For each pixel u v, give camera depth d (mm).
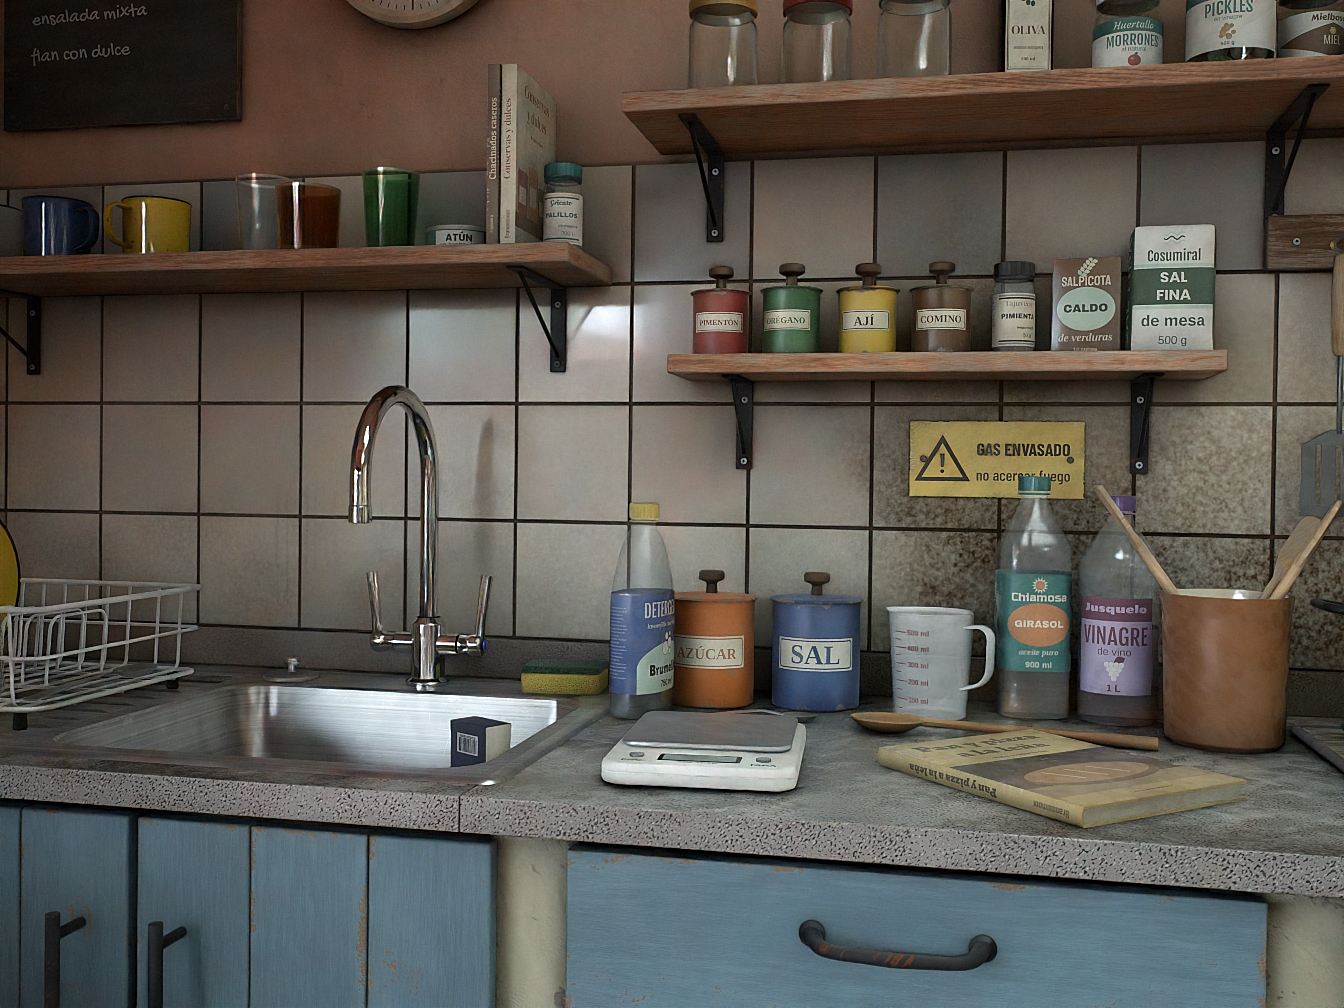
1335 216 1435
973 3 1542
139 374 1773
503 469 1663
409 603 1693
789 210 1582
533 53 1658
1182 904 944
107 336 1783
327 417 1714
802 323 1473
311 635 1712
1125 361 1377
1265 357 1470
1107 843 945
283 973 1097
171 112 1755
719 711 1443
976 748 1184
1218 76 1289
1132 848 942
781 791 1077
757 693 1565
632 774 1081
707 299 1506
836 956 956
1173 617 1287
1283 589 1265
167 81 1756
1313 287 1458
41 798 1134
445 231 1546
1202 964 942
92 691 1413
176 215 1641
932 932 982
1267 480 1470
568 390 1645
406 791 1064
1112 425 1505
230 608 1748
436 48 1686
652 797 1054
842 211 1569
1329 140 1453
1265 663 1246
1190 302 1400
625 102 1417
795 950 1004
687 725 1211
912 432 1550
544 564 1653
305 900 1092
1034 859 956
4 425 1819
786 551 1587
